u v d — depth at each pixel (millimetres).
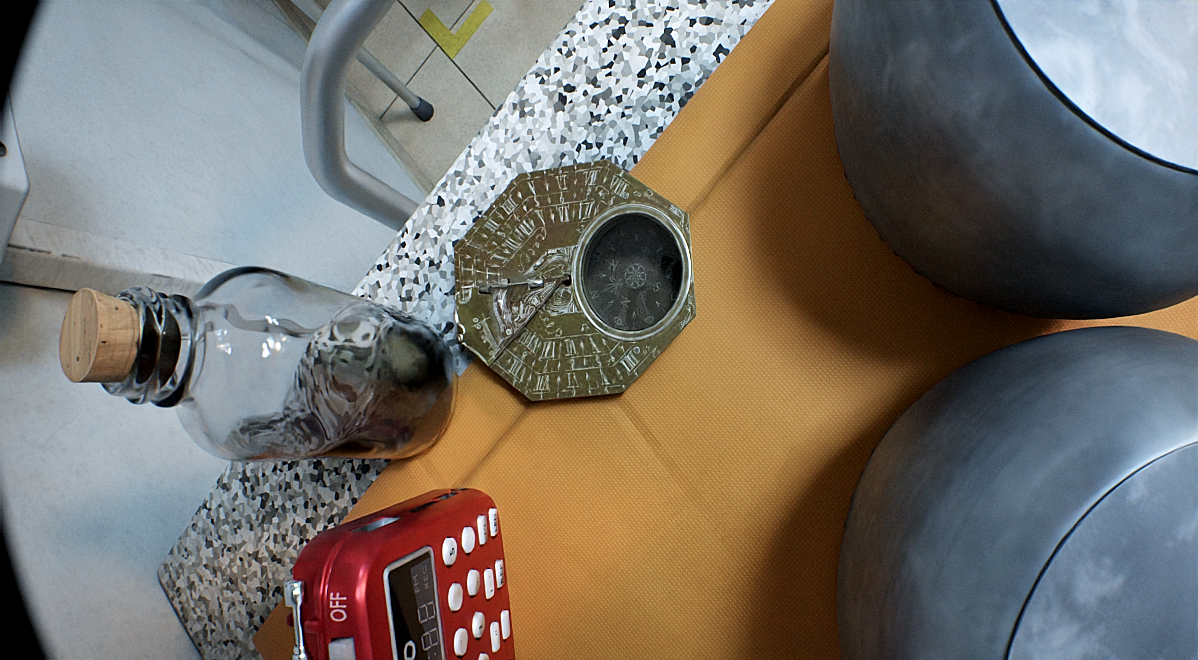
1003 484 89
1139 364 88
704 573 163
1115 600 76
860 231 161
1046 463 86
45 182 286
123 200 345
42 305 238
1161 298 98
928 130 101
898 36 101
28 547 165
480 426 179
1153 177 81
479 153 188
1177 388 82
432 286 188
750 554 161
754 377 164
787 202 165
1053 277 101
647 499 168
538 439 175
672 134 173
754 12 174
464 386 180
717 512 164
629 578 167
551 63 186
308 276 497
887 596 100
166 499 237
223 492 200
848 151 135
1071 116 83
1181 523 75
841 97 127
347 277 562
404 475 182
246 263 427
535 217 170
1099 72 82
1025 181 92
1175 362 86
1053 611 78
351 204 350
